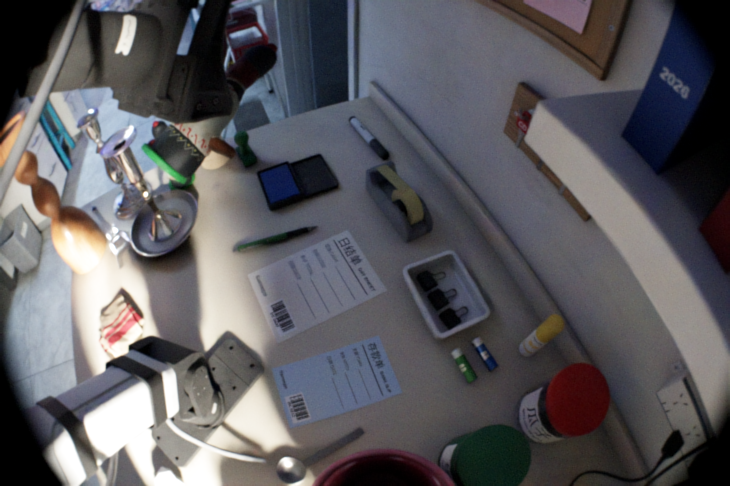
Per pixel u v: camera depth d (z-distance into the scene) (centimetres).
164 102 19.8
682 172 10.3
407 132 68.3
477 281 53.0
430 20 47.7
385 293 51.6
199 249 54.6
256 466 37.2
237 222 57.8
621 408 36.9
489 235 55.4
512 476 28.3
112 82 16.6
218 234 56.3
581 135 10.6
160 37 17.6
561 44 27.9
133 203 57.5
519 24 31.5
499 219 53.7
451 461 31.9
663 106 8.4
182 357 30.6
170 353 31.1
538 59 33.3
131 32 15.0
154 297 49.4
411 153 67.7
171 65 19.1
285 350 46.4
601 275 36.7
